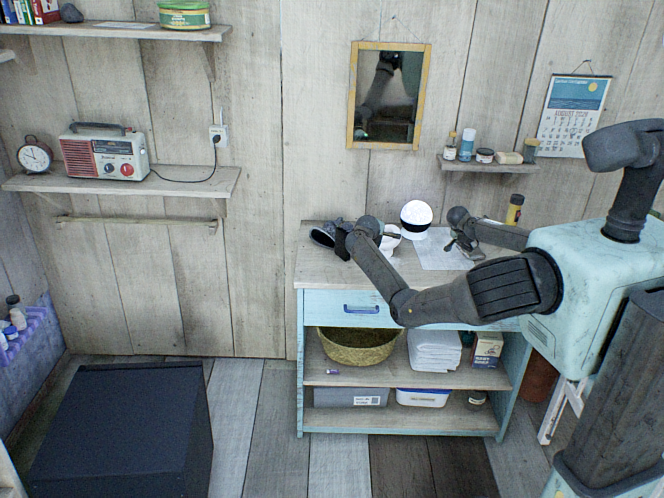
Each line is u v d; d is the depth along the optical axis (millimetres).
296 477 2026
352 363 2089
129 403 1688
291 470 2052
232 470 2042
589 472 987
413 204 1980
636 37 1768
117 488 1500
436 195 2089
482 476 2061
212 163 2013
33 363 2231
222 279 2308
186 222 2064
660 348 807
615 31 1758
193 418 1667
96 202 2104
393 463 2098
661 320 790
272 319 2431
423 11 1726
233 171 1970
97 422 1617
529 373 2332
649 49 1787
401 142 1941
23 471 2002
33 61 1797
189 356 2603
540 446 2198
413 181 2056
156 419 1636
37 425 2192
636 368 846
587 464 987
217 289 2337
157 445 1552
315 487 1992
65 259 2253
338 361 2110
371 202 2106
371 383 2030
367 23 1745
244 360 2581
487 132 1948
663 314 800
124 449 1536
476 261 1903
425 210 1968
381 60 1783
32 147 1816
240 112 1906
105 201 2102
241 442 2158
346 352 2046
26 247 2128
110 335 2486
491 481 2043
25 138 1810
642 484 1025
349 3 1712
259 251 2228
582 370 972
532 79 1844
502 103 1890
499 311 885
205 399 1923
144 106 1894
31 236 2167
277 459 2093
